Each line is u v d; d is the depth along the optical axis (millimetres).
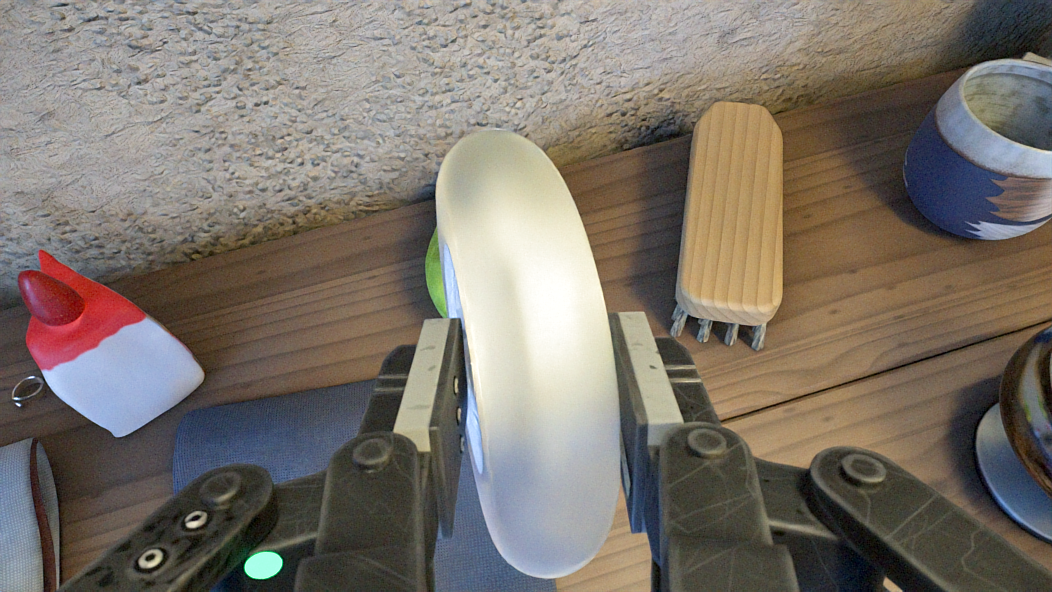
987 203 379
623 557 333
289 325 424
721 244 382
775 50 490
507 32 414
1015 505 326
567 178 478
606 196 466
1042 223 392
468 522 343
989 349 382
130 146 401
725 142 426
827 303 407
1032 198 368
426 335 119
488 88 444
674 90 498
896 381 375
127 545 75
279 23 366
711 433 87
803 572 83
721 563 64
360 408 373
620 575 329
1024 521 323
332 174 472
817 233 436
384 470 85
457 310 141
